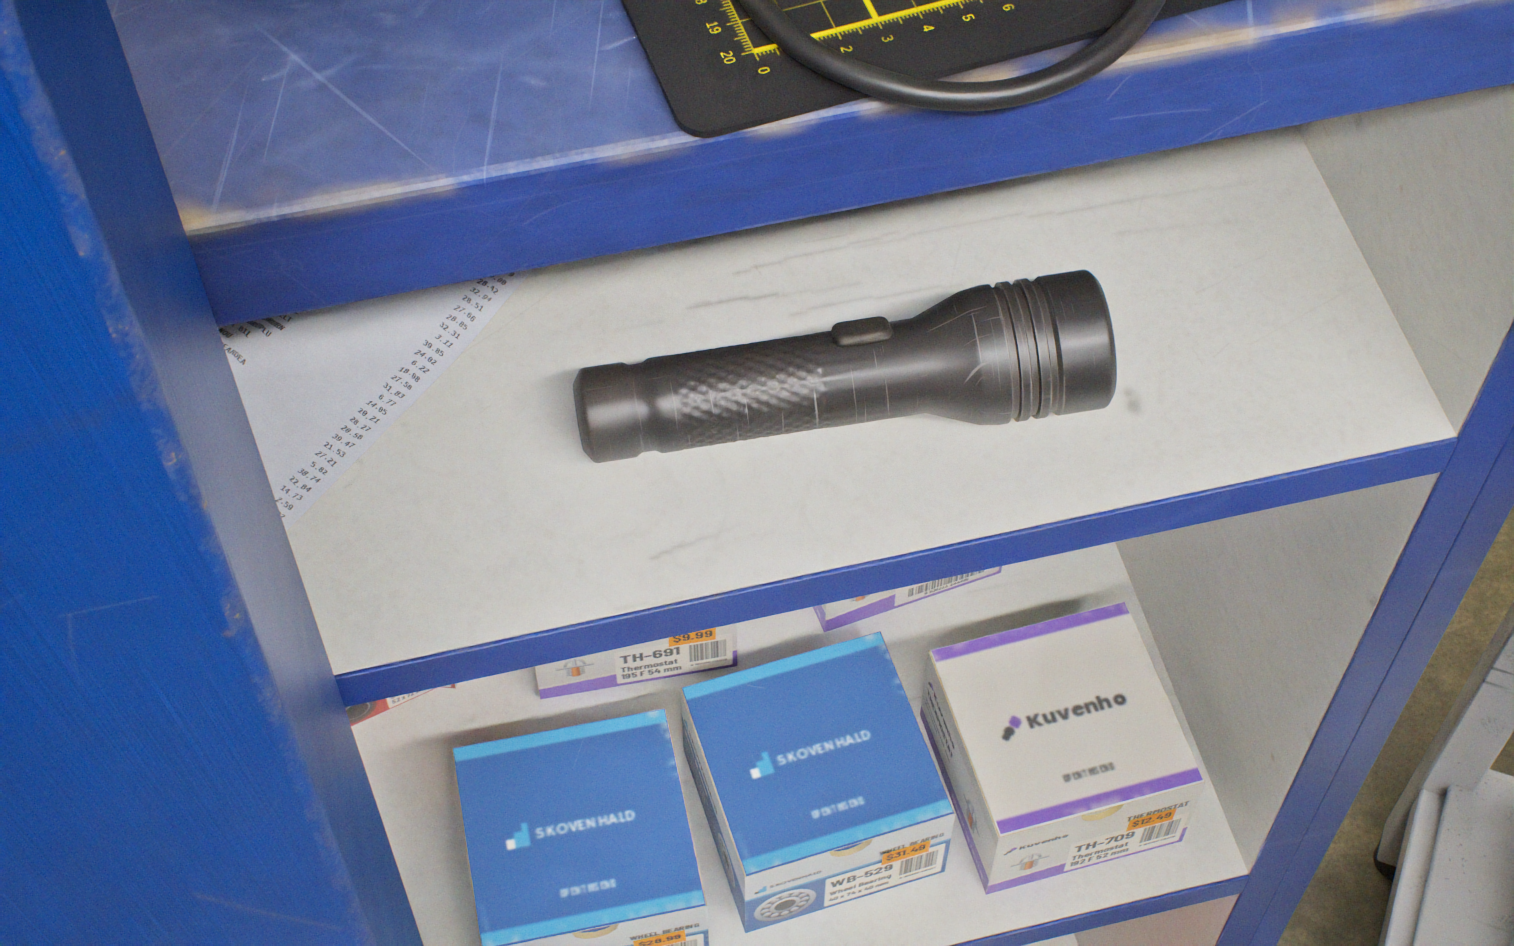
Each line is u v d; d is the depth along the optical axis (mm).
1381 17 505
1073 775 927
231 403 474
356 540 658
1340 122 721
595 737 935
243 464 473
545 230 493
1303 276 719
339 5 501
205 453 404
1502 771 1513
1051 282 662
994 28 495
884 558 656
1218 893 975
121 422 361
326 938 548
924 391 660
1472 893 1303
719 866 968
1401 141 680
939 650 960
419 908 956
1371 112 697
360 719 1004
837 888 943
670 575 652
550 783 922
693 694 947
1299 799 905
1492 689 1245
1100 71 487
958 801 972
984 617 1041
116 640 414
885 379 657
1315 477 679
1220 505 679
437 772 993
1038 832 919
